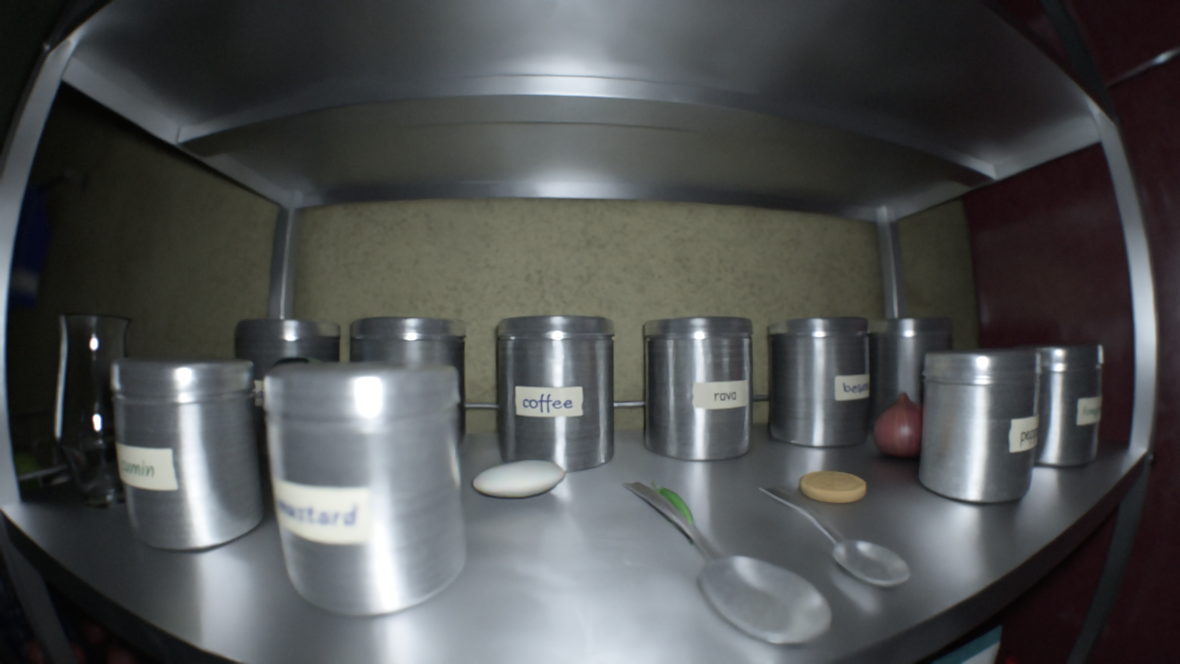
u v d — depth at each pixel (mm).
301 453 113
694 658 102
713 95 279
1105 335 233
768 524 196
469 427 456
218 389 146
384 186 453
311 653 88
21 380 345
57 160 382
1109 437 215
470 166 419
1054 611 224
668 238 491
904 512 181
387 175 423
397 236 460
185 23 134
